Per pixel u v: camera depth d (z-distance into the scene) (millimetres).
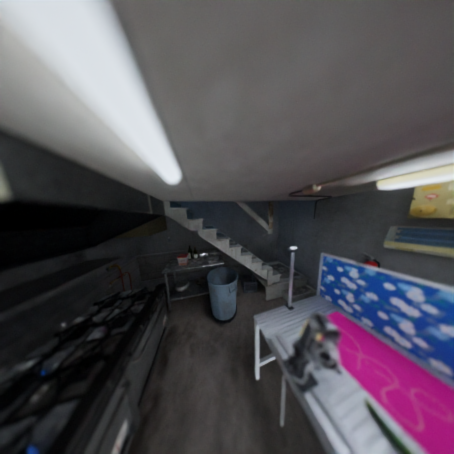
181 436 872
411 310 727
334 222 1774
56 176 388
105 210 1299
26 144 331
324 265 1179
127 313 1021
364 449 465
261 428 888
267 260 3126
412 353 743
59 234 1059
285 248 2853
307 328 581
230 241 2227
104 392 573
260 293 2338
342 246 1700
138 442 863
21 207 739
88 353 763
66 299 991
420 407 552
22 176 317
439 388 608
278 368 1206
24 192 318
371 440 482
